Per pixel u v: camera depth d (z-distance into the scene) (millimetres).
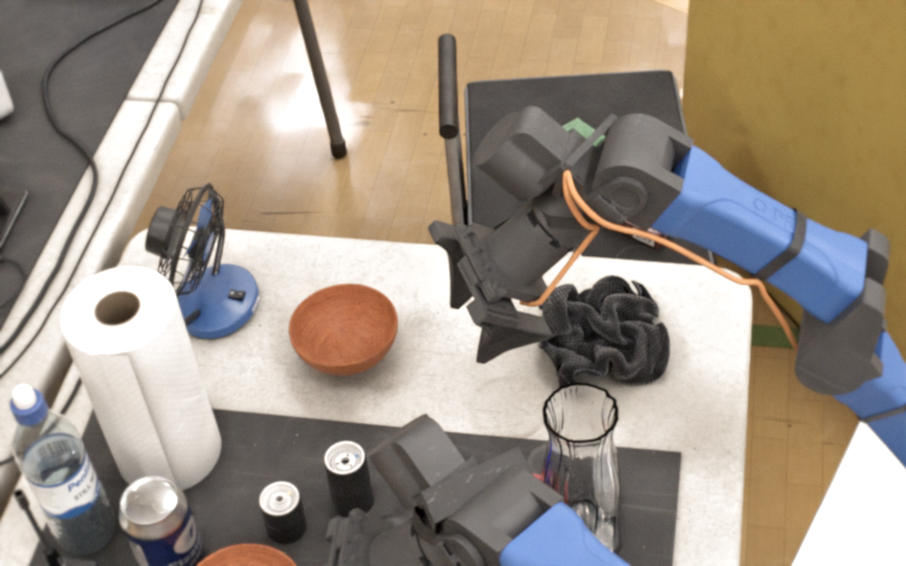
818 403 2377
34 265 1683
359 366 1477
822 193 2258
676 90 2213
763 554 2177
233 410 1500
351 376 1528
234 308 1586
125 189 1771
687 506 1379
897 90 1973
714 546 1345
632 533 1357
